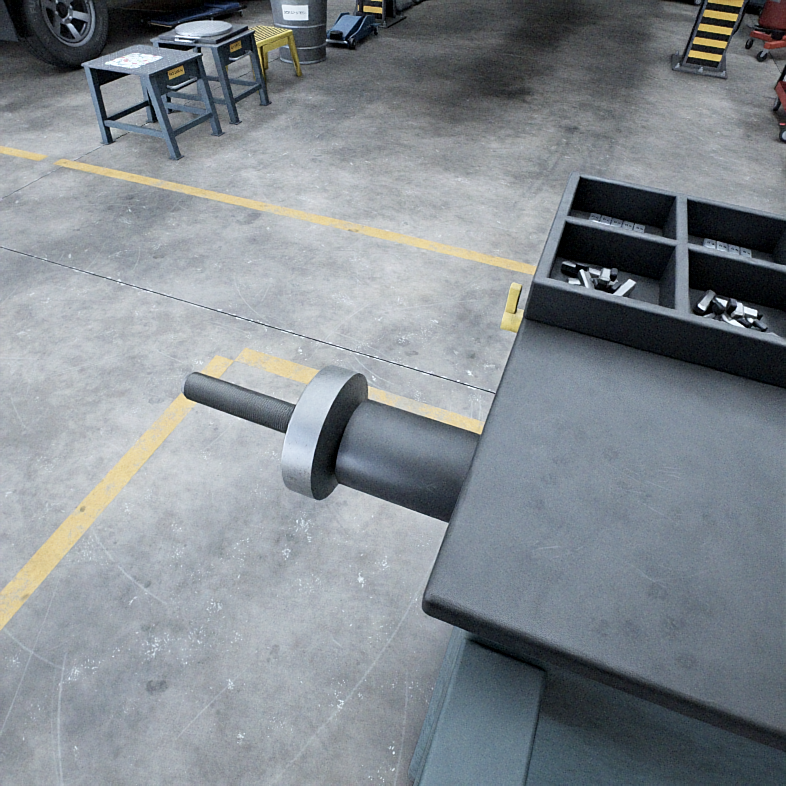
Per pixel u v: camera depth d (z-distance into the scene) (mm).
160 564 1241
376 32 4735
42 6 3465
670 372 415
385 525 1333
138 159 2779
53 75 3780
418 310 1941
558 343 435
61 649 1099
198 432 1519
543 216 2465
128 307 1905
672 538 314
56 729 996
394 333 1847
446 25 5125
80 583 1201
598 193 574
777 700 252
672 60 4503
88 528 1298
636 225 568
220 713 1030
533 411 382
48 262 2093
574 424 374
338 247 2221
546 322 449
